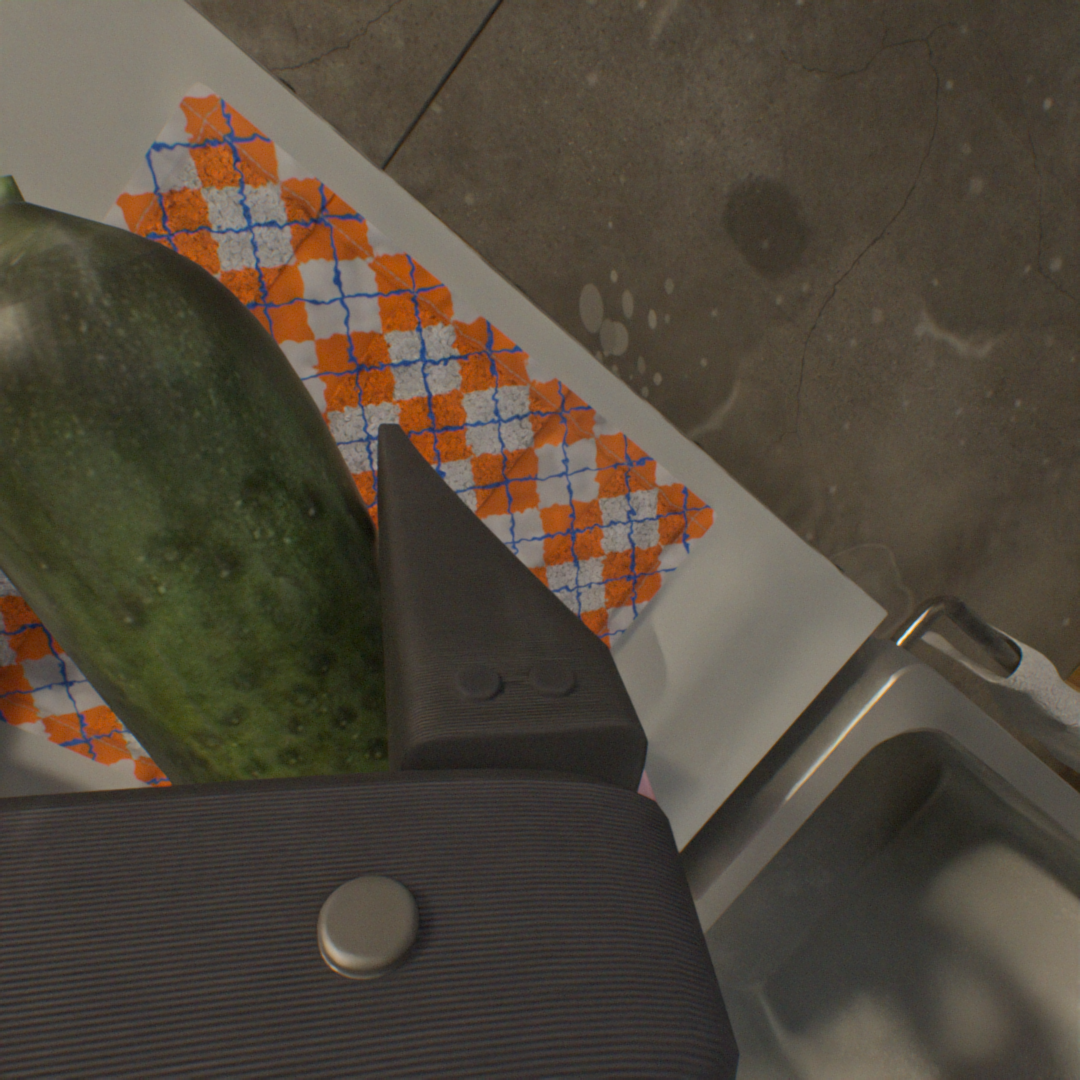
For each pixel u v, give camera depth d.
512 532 0.333
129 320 0.093
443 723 0.064
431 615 0.077
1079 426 1.390
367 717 0.123
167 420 0.095
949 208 1.191
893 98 1.114
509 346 0.306
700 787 0.412
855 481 1.317
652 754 0.396
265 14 0.907
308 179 0.271
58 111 0.251
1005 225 1.223
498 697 0.068
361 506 0.127
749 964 0.928
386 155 0.985
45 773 0.324
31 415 0.089
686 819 0.417
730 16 1.026
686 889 0.054
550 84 1.003
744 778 0.457
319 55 0.933
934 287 1.230
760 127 1.083
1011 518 1.424
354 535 0.121
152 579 0.101
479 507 0.326
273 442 0.107
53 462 0.091
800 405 1.244
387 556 0.091
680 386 1.184
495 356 0.306
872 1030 0.820
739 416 1.225
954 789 0.887
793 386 1.229
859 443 1.293
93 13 0.244
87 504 0.094
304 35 0.923
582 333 1.121
